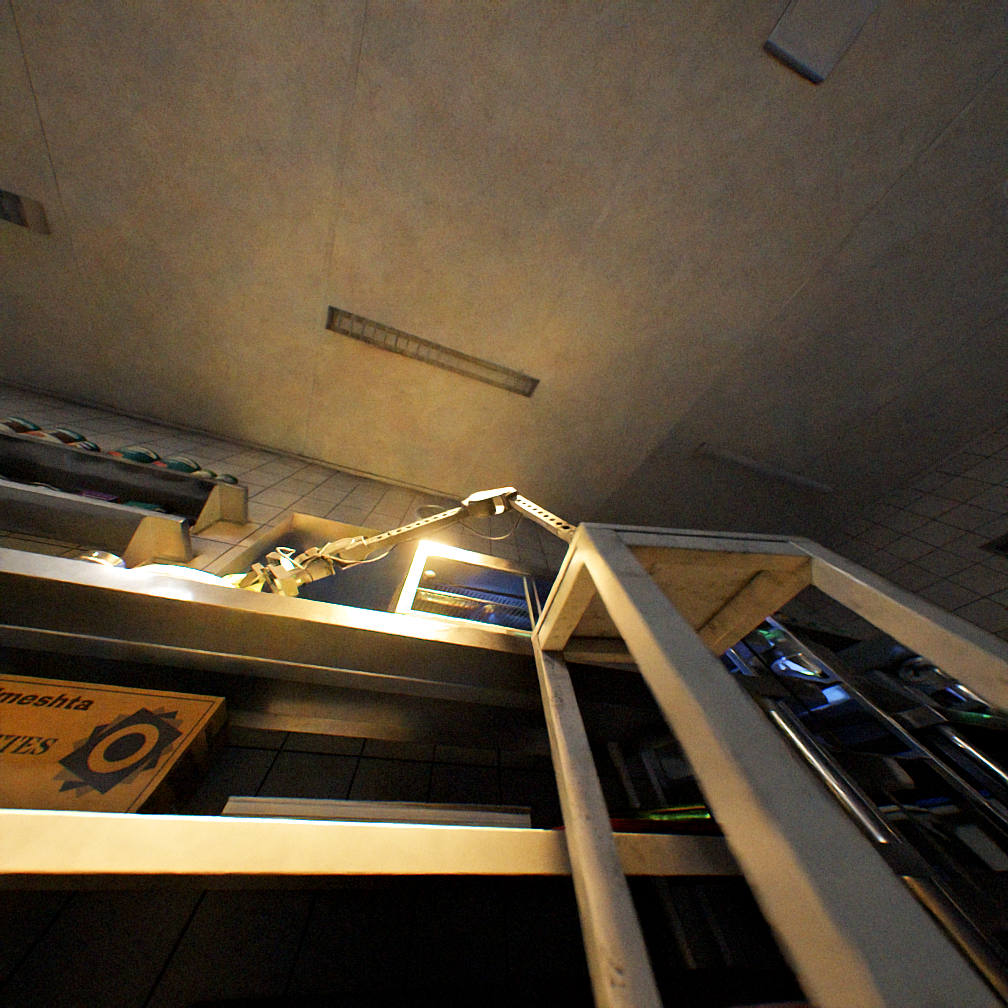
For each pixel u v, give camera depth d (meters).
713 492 2.550
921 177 1.440
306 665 0.678
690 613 0.491
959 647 0.251
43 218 1.491
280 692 0.772
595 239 1.566
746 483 2.497
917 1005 0.095
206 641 0.620
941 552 2.197
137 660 0.653
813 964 0.112
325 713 0.860
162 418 2.123
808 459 2.365
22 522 1.102
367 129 1.337
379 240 1.561
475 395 2.044
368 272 1.640
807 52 1.206
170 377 1.959
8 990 0.458
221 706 0.543
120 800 0.409
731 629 0.460
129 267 1.619
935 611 0.282
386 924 0.611
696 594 0.460
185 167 1.401
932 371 1.971
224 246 1.571
